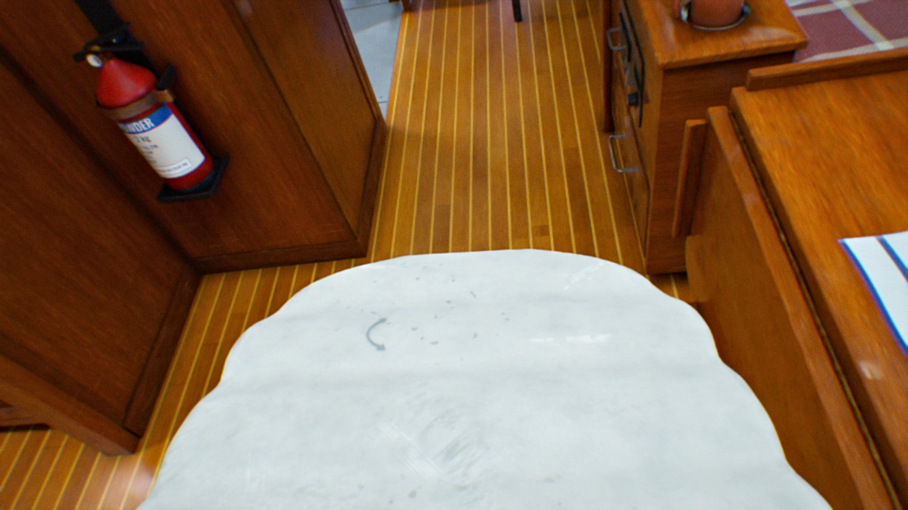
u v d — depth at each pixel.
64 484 1.397
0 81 1.178
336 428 0.090
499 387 0.096
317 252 1.657
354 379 0.102
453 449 0.085
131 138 1.195
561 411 0.090
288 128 1.325
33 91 1.244
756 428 0.085
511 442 0.085
